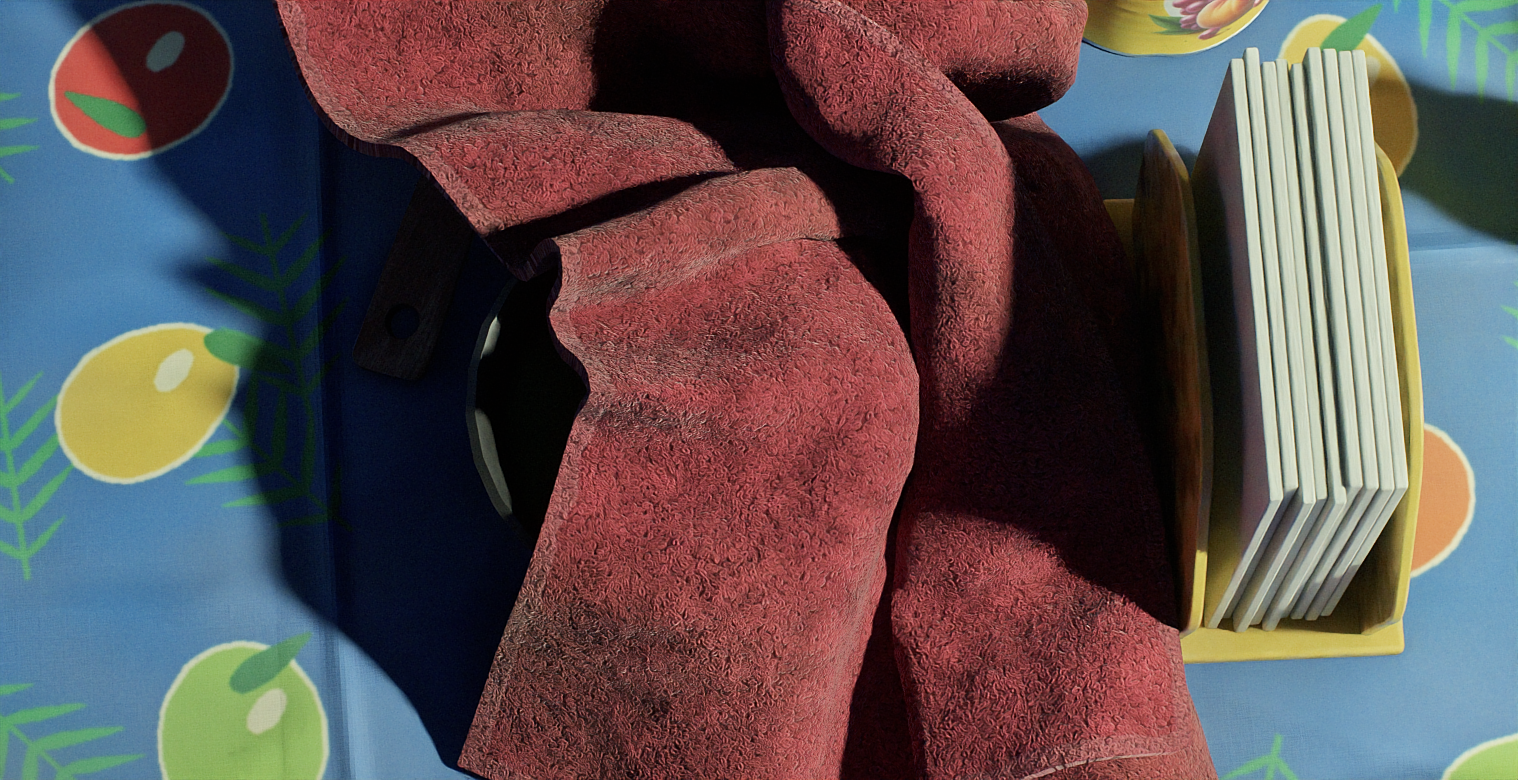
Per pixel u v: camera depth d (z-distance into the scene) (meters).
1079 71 1.104
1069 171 1.062
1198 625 1.006
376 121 1.047
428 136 1.029
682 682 1.005
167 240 1.084
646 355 0.999
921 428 1.019
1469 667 1.053
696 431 0.995
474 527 1.061
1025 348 1.008
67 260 1.082
